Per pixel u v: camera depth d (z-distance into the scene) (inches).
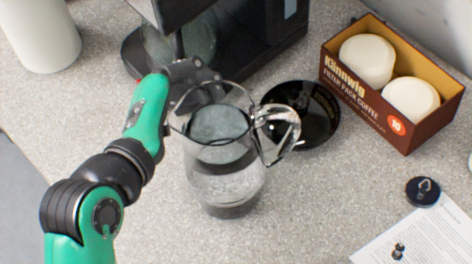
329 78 41.98
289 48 44.92
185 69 33.93
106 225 27.46
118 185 28.36
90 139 42.12
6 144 85.29
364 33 42.96
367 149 40.44
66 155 41.62
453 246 36.88
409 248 36.97
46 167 41.25
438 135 40.64
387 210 38.26
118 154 29.54
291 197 39.08
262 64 43.43
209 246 37.81
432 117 37.81
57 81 44.71
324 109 40.44
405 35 44.83
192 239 38.10
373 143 40.63
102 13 47.67
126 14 47.47
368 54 40.24
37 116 43.32
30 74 45.17
